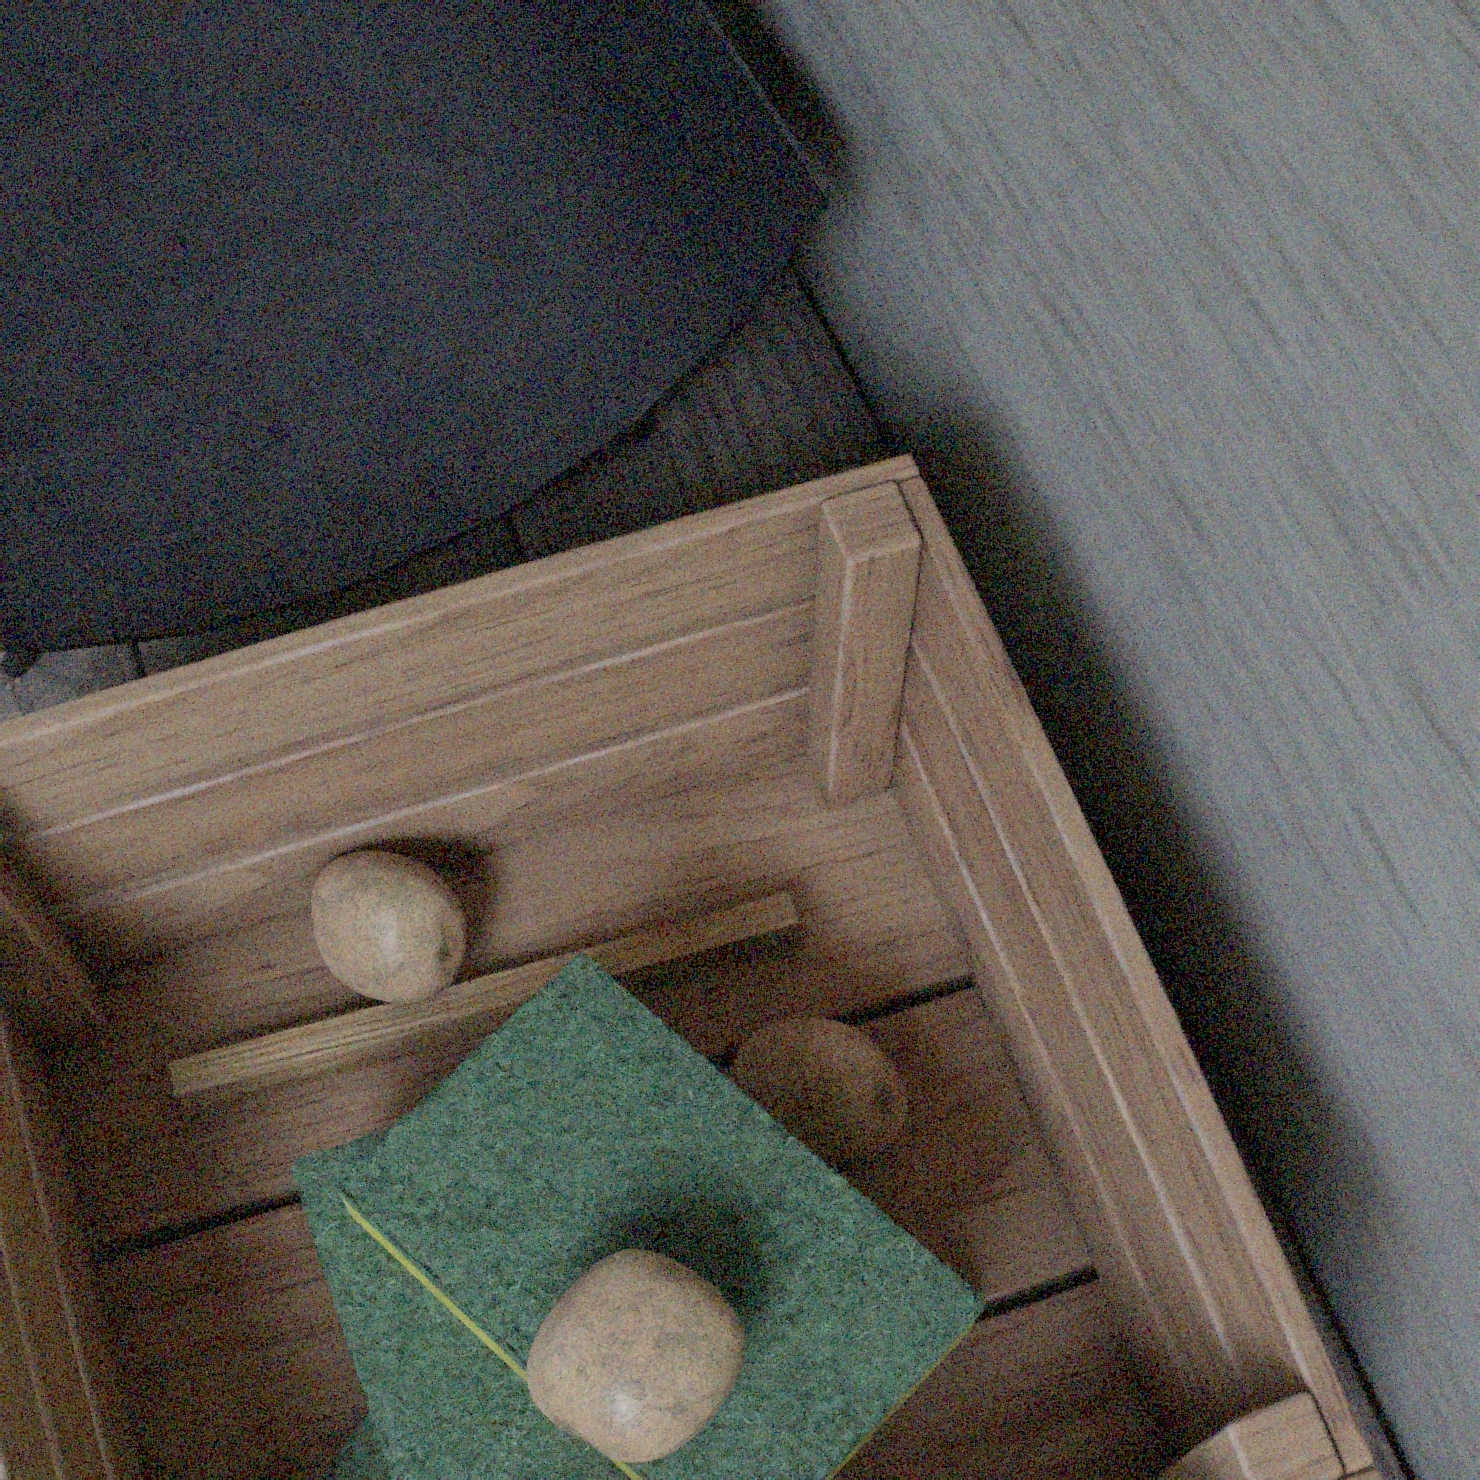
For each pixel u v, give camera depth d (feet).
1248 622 1.779
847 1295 1.721
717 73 2.212
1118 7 1.595
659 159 2.304
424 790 2.099
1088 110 1.720
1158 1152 1.730
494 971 2.208
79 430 2.367
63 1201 2.012
